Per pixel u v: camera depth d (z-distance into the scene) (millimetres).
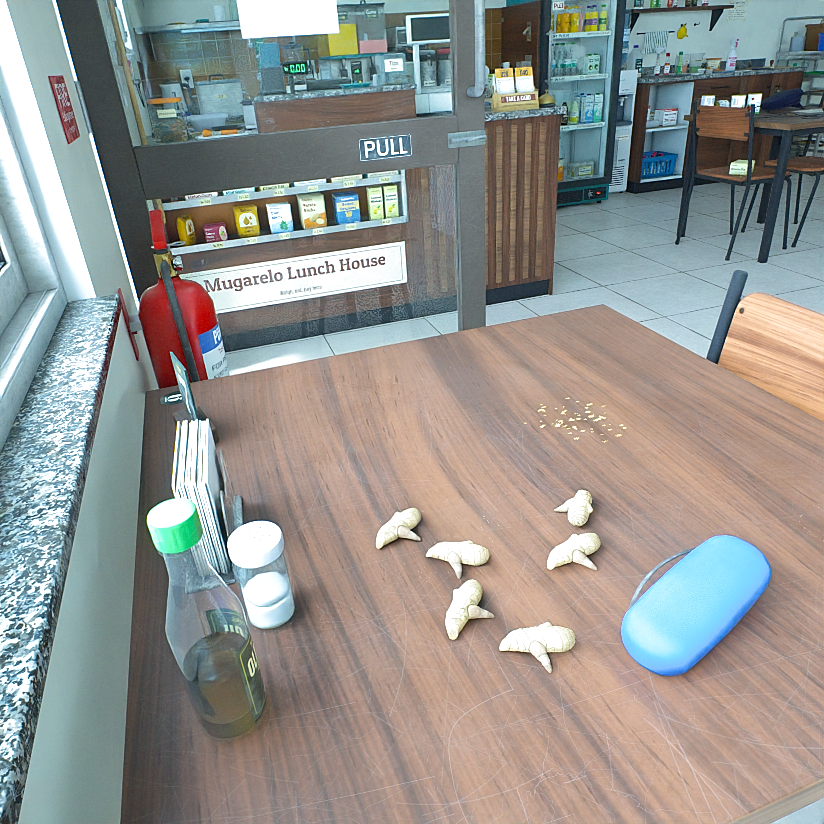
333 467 750
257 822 402
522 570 583
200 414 839
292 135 1441
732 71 5229
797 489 660
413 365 982
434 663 500
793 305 911
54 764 455
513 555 601
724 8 5303
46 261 923
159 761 442
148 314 1206
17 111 856
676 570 519
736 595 496
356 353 1035
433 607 551
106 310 932
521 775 418
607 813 394
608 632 516
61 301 938
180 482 546
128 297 1350
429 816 399
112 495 818
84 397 682
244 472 752
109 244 1243
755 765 413
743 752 422
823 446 725
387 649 515
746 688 463
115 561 760
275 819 403
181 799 418
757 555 528
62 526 487
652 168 5511
